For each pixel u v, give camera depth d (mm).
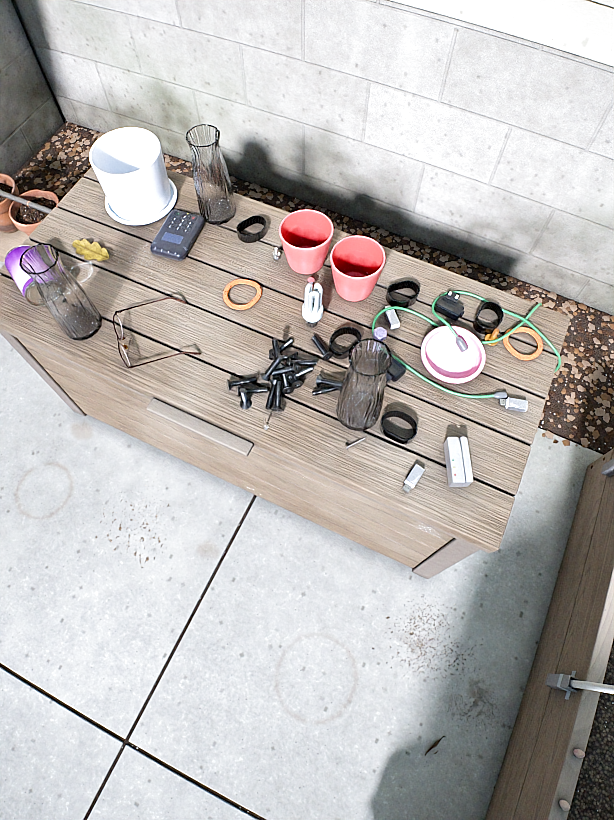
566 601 1275
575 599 1235
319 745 1234
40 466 1514
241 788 1195
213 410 991
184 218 1158
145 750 1224
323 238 1106
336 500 1141
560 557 1420
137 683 1285
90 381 1211
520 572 1404
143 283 1112
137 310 1082
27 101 1926
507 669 1305
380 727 1251
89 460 1523
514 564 1413
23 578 1384
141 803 1178
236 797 1187
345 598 1375
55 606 1357
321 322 1073
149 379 1017
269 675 1297
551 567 1409
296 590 1382
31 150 2041
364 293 1063
